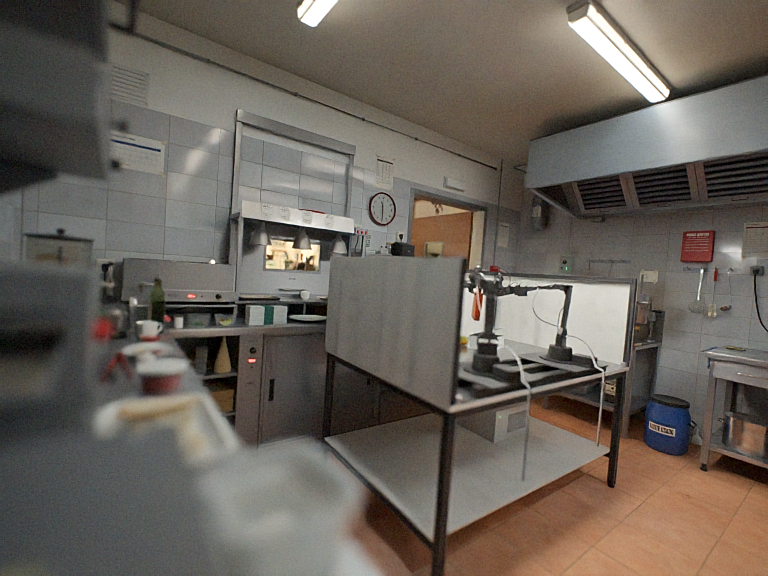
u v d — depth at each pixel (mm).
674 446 2803
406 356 1574
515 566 1606
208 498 406
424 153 3611
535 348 2694
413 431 2386
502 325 3081
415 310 1531
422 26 2136
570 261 4062
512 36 2167
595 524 1930
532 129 3455
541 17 1996
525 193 4621
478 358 1686
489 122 3368
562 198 3800
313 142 2847
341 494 467
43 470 371
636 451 2844
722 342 3070
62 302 611
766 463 2356
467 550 1681
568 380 1852
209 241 2499
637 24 1997
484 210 4211
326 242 3001
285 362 2237
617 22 1993
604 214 3685
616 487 2306
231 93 2517
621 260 3706
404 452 2096
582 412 3642
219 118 2483
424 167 3624
